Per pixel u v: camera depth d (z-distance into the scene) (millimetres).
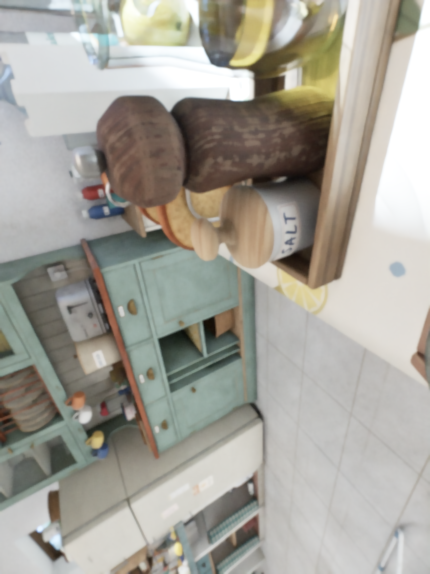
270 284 309
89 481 2035
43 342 1788
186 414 2049
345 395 1415
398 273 180
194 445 2201
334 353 1391
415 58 139
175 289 1584
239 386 2230
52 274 1637
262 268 314
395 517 1370
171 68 254
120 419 2287
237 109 148
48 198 1528
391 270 183
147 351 1652
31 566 2524
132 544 2069
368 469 1435
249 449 2389
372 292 201
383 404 1220
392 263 181
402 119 152
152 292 1518
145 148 124
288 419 2019
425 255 163
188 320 1715
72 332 1406
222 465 2271
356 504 1617
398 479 1278
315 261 197
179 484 2073
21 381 1771
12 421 1669
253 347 2104
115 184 138
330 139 158
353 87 144
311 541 2319
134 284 1448
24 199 1477
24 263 1493
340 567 2019
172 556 3720
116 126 124
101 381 2116
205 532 2914
